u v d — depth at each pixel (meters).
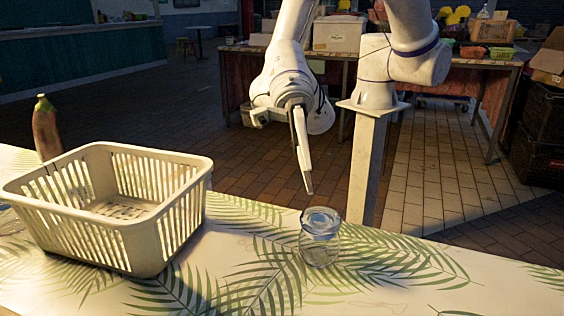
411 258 0.541
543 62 2.334
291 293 0.478
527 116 2.560
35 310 0.454
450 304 0.459
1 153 0.927
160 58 7.141
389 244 0.573
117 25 5.947
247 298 0.471
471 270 0.518
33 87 4.836
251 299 0.469
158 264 0.503
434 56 1.115
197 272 0.516
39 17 4.769
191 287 0.489
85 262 0.536
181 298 0.471
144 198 0.683
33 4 4.669
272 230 0.610
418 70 1.159
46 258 0.546
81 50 5.436
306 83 0.703
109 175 0.693
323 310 0.452
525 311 0.449
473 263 0.531
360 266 0.526
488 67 2.478
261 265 0.529
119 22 6.133
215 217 0.648
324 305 0.459
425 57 1.117
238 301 0.466
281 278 0.504
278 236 0.595
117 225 0.428
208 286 0.491
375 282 0.496
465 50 2.484
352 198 1.617
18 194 0.544
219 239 0.587
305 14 0.893
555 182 2.374
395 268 0.522
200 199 0.633
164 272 0.517
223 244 0.575
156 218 0.450
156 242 0.481
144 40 6.646
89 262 0.527
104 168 0.687
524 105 2.668
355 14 2.961
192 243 0.578
